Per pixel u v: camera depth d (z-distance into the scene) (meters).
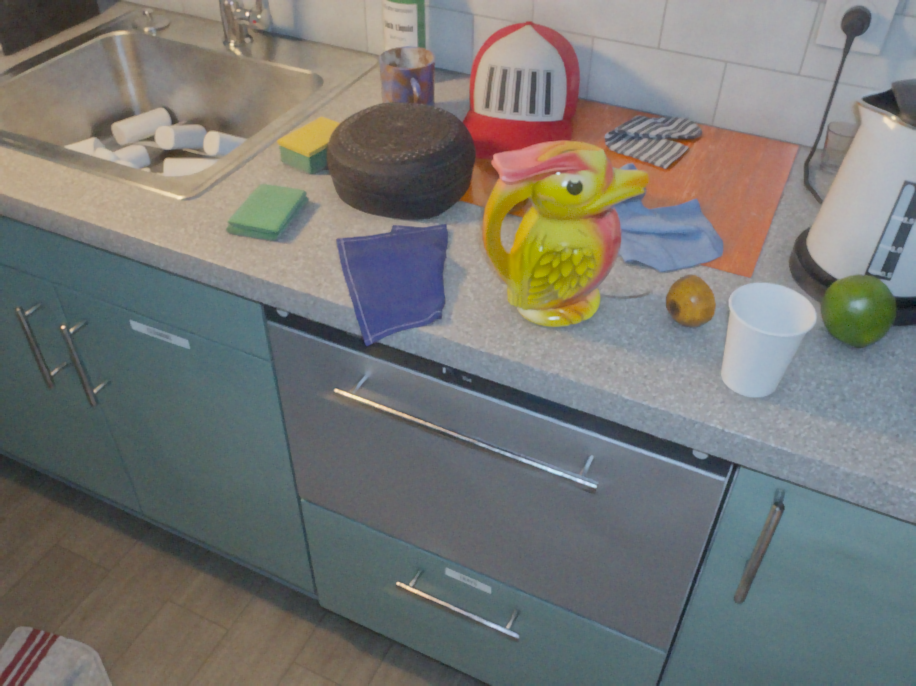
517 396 0.952
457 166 1.052
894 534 0.837
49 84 1.422
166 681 1.548
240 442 1.303
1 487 1.880
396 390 1.043
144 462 1.497
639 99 1.286
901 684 0.968
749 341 0.784
